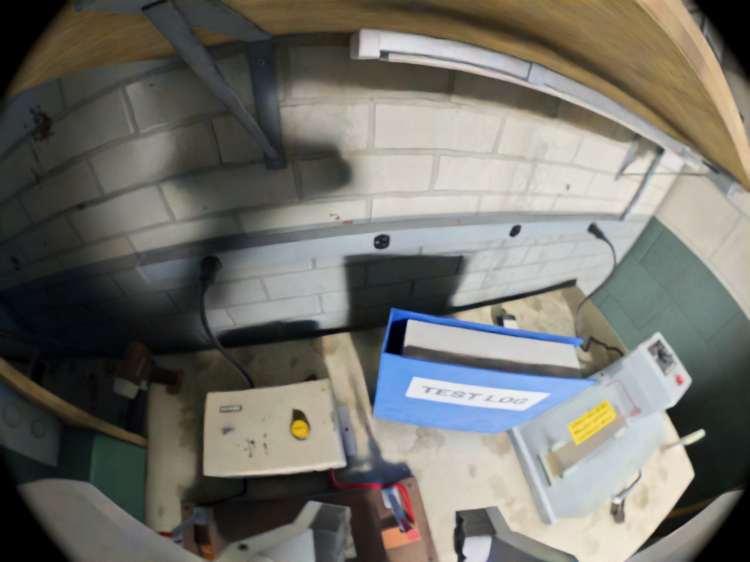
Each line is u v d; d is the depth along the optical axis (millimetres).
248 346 553
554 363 254
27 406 133
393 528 302
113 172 232
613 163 427
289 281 477
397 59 119
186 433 391
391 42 106
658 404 341
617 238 672
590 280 846
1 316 250
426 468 397
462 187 410
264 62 211
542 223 479
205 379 481
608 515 282
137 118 202
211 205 324
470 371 246
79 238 267
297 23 147
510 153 375
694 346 491
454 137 339
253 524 289
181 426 399
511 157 382
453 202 430
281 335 604
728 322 365
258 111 251
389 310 630
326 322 606
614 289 846
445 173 383
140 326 456
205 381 477
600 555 224
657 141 188
